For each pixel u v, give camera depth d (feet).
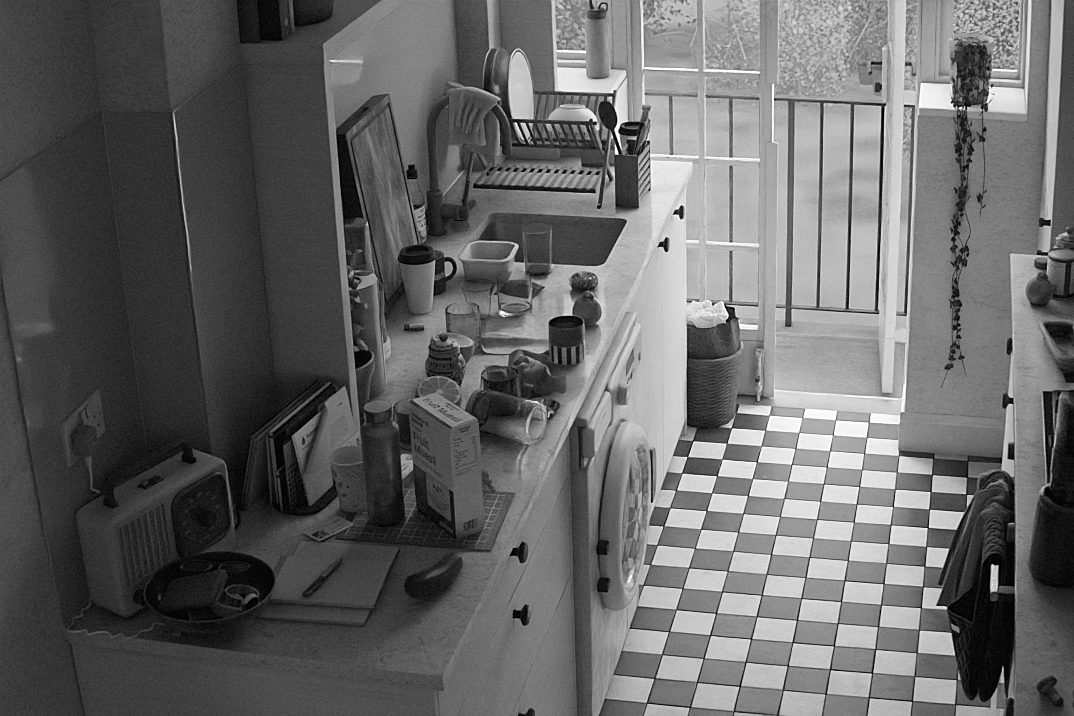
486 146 15.363
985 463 17.662
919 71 17.221
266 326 11.790
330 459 11.177
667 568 16.174
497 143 15.351
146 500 10.152
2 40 9.068
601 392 13.179
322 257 11.548
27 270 9.515
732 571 16.071
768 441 18.335
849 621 15.209
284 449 11.146
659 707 14.230
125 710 10.391
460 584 10.470
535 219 16.179
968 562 12.202
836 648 14.848
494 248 14.944
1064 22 13.902
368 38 14.326
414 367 13.260
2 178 9.188
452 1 16.579
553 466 12.337
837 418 18.734
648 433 16.180
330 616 10.160
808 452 18.072
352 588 10.370
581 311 13.713
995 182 16.626
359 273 12.186
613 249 15.266
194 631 9.873
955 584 12.411
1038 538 10.046
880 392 19.250
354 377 11.978
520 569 11.570
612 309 14.084
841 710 14.038
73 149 9.924
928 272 17.181
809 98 19.636
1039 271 14.456
